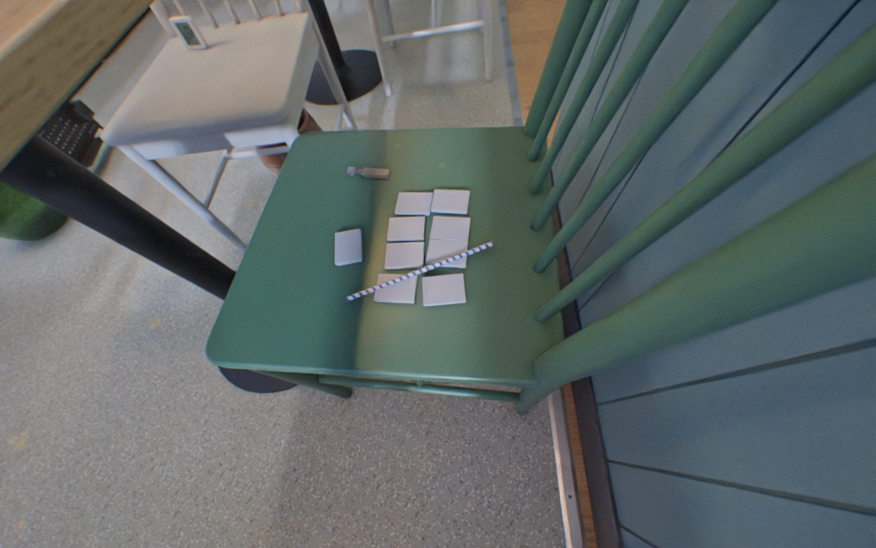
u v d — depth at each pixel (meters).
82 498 0.757
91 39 0.169
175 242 0.542
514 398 0.531
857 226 0.079
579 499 0.621
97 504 0.745
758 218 0.259
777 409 0.246
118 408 0.850
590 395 0.605
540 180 0.391
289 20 0.754
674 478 0.371
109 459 0.790
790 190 0.233
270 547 0.658
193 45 0.745
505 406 0.716
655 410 0.407
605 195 0.237
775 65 0.243
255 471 0.729
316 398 0.786
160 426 0.810
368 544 0.636
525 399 0.458
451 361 0.329
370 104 1.314
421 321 0.355
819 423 0.217
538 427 0.688
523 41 1.364
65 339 0.982
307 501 0.686
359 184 0.468
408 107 1.268
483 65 1.325
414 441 0.710
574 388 0.693
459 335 0.341
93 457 0.798
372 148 0.501
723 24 0.140
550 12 1.438
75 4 0.162
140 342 0.937
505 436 0.689
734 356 0.285
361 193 0.459
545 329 0.331
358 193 0.460
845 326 0.201
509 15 1.477
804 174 0.223
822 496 0.216
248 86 0.642
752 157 0.124
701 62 0.152
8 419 0.882
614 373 0.519
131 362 0.910
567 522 0.606
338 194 0.465
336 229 0.434
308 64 0.754
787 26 0.233
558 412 0.694
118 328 0.972
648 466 0.427
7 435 0.860
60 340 0.983
